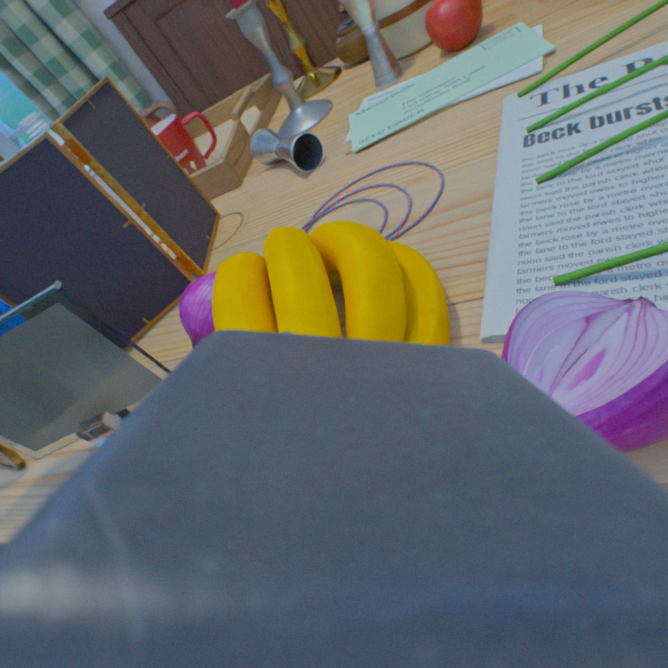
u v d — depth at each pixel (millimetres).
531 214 293
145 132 486
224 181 607
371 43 553
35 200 371
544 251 268
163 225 449
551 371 175
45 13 1149
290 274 231
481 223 320
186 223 493
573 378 170
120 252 424
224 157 590
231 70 1273
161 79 1321
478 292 280
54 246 392
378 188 424
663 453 178
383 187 421
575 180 293
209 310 334
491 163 361
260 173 606
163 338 442
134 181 431
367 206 413
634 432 150
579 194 284
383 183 419
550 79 399
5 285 385
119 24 1219
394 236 357
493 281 272
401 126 471
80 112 395
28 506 370
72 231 395
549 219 282
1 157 1914
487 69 457
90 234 404
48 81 1274
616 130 306
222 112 838
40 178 367
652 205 251
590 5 452
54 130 368
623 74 343
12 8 1148
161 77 1316
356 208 420
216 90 1327
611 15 419
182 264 472
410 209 373
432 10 509
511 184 321
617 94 331
